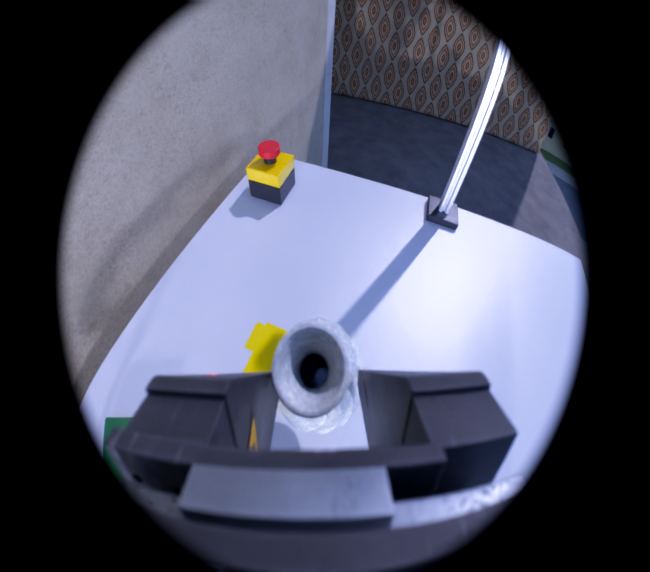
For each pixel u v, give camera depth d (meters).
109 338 0.351
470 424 0.055
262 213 0.433
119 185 0.316
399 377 0.074
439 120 2.549
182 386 0.063
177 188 0.432
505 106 2.213
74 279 0.273
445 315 0.333
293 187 0.479
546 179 2.068
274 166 0.420
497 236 0.430
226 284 0.346
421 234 0.420
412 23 2.050
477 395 0.063
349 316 0.326
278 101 0.721
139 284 0.395
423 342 0.309
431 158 2.041
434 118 2.568
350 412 0.159
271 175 0.407
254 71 0.562
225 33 0.428
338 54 2.468
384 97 2.622
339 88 2.713
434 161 2.016
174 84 0.359
